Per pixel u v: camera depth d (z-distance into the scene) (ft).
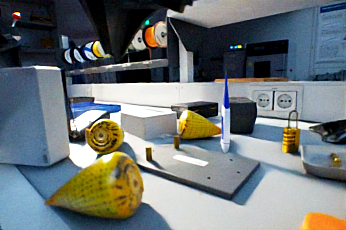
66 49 5.059
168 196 0.685
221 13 2.194
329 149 0.924
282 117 1.867
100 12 0.754
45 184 0.785
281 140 1.234
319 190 0.683
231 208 0.609
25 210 0.635
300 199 0.638
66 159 1.038
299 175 0.793
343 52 13.754
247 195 0.673
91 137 1.055
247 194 0.679
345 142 1.112
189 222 0.556
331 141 1.139
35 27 10.130
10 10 8.875
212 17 2.335
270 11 2.157
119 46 0.794
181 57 2.640
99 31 0.783
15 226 0.563
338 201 0.618
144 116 1.334
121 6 0.591
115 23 0.660
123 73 23.837
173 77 18.420
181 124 1.268
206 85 2.349
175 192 0.708
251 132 1.406
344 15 13.411
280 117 1.878
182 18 2.344
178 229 0.531
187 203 0.643
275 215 0.569
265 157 0.985
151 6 0.659
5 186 0.789
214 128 1.293
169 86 2.731
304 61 15.371
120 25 0.676
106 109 2.485
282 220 0.548
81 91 4.492
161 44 2.792
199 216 0.579
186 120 1.222
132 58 24.551
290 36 15.728
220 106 2.271
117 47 0.769
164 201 0.657
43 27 10.196
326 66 14.515
